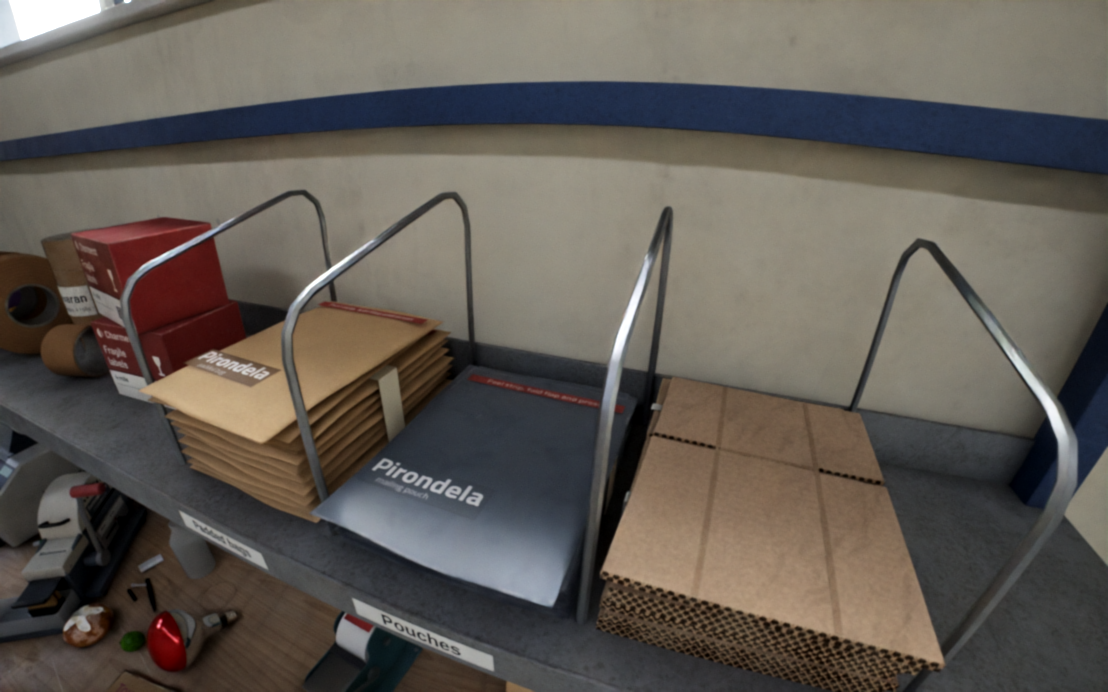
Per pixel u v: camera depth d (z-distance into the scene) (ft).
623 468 1.527
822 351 1.533
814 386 1.592
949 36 1.051
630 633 0.961
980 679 0.823
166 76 2.041
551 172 1.618
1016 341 1.279
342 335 1.560
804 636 0.725
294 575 1.158
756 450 1.186
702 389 1.480
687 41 1.296
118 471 1.391
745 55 1.257
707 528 0.941
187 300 1.708
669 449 1.196
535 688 0.966
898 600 0.752
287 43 1.745
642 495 1.040
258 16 1.736
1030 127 0.965
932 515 1.274
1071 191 1.077
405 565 1.119
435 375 1.807
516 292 1.864
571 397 1.604
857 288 1.410
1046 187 1.098
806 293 1.478
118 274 1.464
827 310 1.473
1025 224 1.153
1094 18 0.914
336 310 1.784
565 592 0.973
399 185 1.846
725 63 1.286
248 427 1.080
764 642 0.842
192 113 1.893
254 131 1.809
